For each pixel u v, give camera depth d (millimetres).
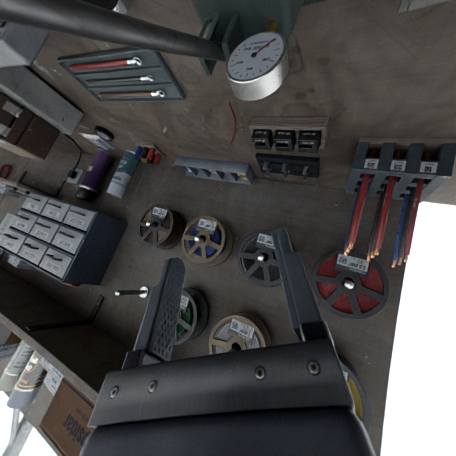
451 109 350
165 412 90
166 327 144
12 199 1333
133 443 87
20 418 1281
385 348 517
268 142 489
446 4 253
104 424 97
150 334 134
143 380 103
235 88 226
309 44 323
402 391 765
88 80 569
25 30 399
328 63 339
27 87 621
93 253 832
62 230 844
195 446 79
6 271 1108
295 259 133
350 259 516
